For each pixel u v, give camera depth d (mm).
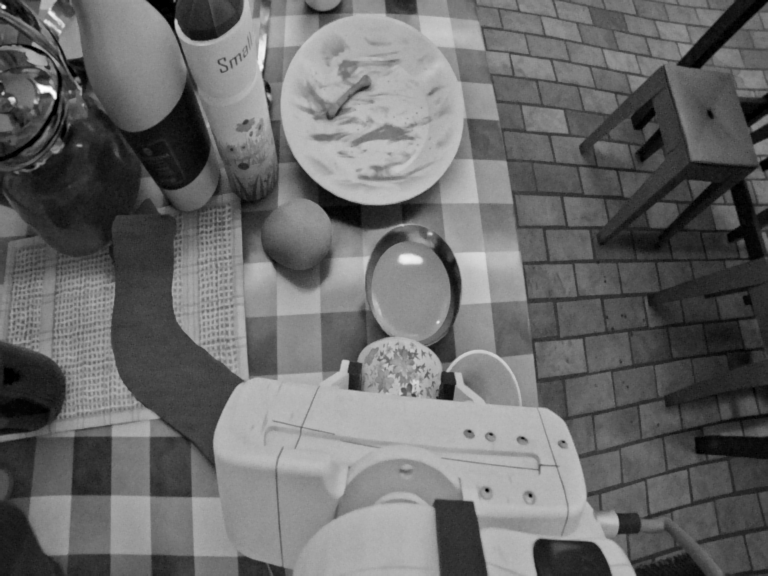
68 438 368
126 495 364
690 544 144
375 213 455
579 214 1343
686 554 1112
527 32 1511
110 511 359
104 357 388
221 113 321
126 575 348
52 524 349
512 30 1503
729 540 1149
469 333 436
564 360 1224
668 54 1603
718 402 1253
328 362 415
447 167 441
